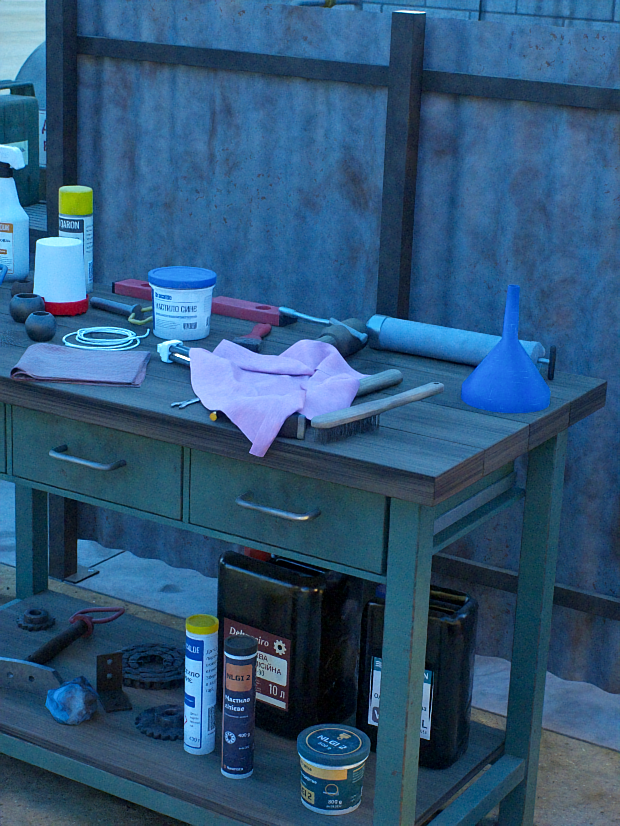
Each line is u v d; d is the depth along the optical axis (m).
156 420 2.554
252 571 2.928
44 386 2.659
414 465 2.358
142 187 3.773
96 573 4.131
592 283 3.259
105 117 3.784
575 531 3.398
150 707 3.074
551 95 3.186
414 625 2.469
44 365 2.739
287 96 3.535
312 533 2.525
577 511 3.385
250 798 2.780
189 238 3.747
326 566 2.528
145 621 3.433
